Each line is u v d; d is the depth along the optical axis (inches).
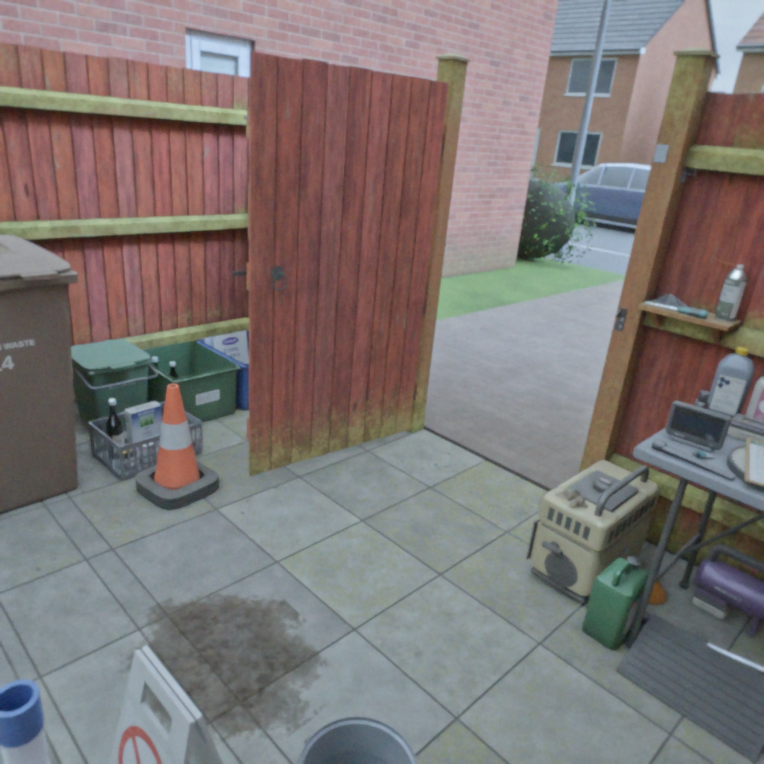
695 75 83.55
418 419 138.41
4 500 98.97
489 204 300.81
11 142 114.55
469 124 272.13
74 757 63.56
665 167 88.71
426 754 67.04
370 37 221.00
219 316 158.27
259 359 104.94
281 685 73.66
